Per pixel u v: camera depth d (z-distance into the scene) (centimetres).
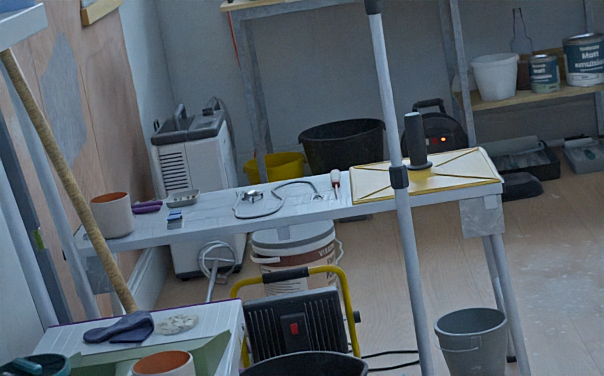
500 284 245.4
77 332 196.8
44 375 155.6
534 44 464.3
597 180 409.2
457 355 263.4
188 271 373.9
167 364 159.8
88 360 182.7
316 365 241.6
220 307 197.5
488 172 245.5
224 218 247.2
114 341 188.6
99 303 297.9
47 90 279.7
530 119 469.6
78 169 297.6
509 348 275.7
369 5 204.4
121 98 366.1
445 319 273.8
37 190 258.4
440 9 453.3
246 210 250.3
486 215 240.7
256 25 464.4
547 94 414.0
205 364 165.5
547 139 471.4
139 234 246.0
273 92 470.6
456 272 342.4
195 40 466.3
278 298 258.9
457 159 260.3
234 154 445.2
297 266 329.3
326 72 468.4
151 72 428.4
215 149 364.2
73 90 305.5
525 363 248.7
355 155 420.1
